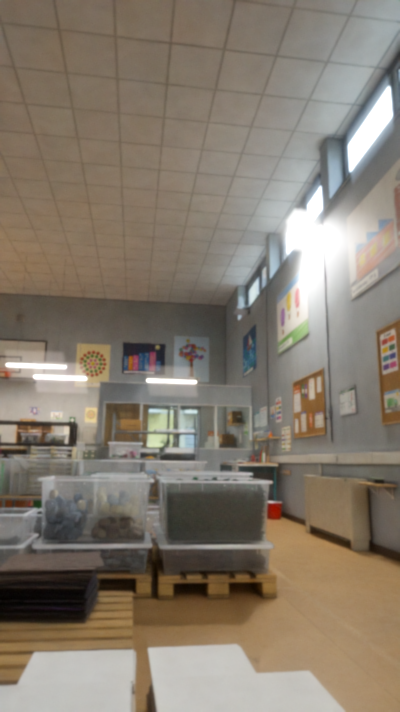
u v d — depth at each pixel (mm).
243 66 5645
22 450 8983
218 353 13935
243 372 11539
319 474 6600
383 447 4938
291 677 1198
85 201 8646
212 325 14089
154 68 5693
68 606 2297
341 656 2279
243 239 10021
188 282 12473
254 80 5849
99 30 5202
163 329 13876
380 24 5079
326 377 6498
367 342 5378
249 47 5383
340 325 6118
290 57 5516
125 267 11587
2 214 9154
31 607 2286
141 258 11041
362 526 5107
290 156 7287
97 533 3307
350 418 5722
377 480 4831
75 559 2574
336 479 5504
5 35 5289
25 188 8260
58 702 1057
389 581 3759
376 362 5156
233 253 10717
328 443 6339
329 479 5700
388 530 4775
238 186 8099
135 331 13759
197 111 6382
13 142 7065
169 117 6503
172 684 1150
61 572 2369
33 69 5743
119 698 1079
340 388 6038
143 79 5859
